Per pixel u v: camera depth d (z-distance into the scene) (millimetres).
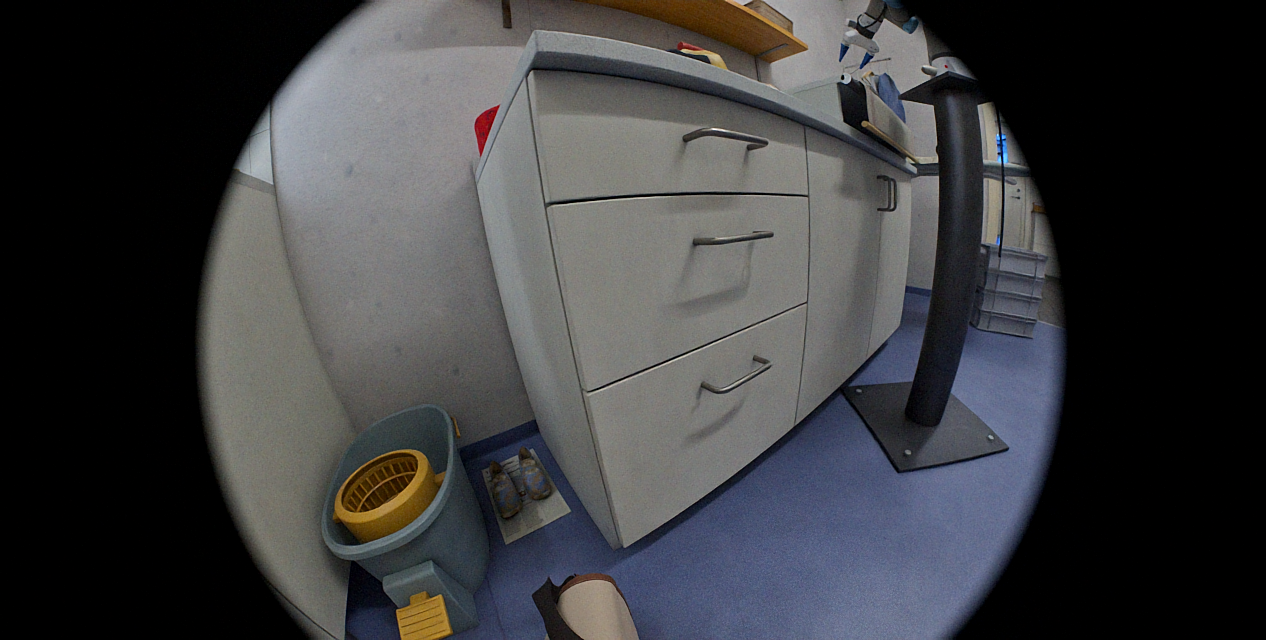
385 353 680
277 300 429
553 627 263
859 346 848
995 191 1130
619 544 569
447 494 427
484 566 518
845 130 496
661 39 827
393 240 629
